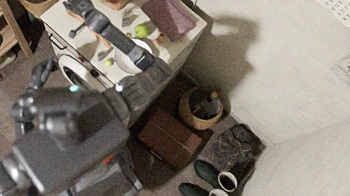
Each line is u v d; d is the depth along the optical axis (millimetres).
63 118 656
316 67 1449
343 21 1161
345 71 1328
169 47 1545
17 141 823
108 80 1503
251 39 1625
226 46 1819
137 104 947
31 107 637
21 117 1087
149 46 1529
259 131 2316
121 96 937
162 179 2198
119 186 1378
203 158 2289
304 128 1887
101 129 869
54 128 651
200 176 2205
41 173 809
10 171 824
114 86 956
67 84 2271
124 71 1423
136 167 2191
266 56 1643
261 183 1942
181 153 2066
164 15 1545
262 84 1855
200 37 1932
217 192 1912
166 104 2357
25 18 2358
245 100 2125
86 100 724
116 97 927
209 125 2155
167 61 1522
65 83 2270
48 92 686
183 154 2066
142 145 2183
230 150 2130
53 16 1488
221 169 2195
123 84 942
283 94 1784
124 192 1435
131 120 1997
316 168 1471
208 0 1624
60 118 655
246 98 2097
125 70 1434
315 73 1483
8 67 2229
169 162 2053
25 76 2234
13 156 839
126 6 1569
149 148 2115
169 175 2214
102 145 858
